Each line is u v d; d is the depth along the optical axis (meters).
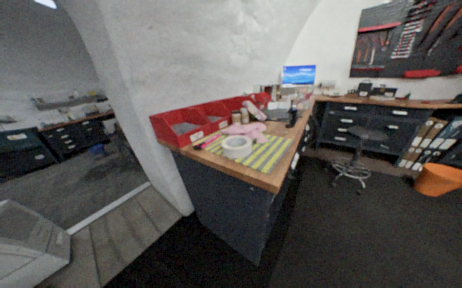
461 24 0.967
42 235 0.638
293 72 1.917
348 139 1.562
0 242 0.490
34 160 1.922
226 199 0.518
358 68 1.525
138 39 0.448
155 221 1.056
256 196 0.383
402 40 1.155
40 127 2.193
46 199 1.284
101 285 0.613
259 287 0.616
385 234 0.721
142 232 0.961
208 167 0.484
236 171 0.353
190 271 0.713
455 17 0.957
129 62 0.470
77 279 0.627
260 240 0.510
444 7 0.977
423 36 1.075
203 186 0.604
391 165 1.362
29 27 1.502
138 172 1.771
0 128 1.843
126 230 0.974
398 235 0.692
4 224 0.535
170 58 0.592
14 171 1.762
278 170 0.336
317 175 1.403
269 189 0.305
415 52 1.148
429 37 1.059
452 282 0.500
